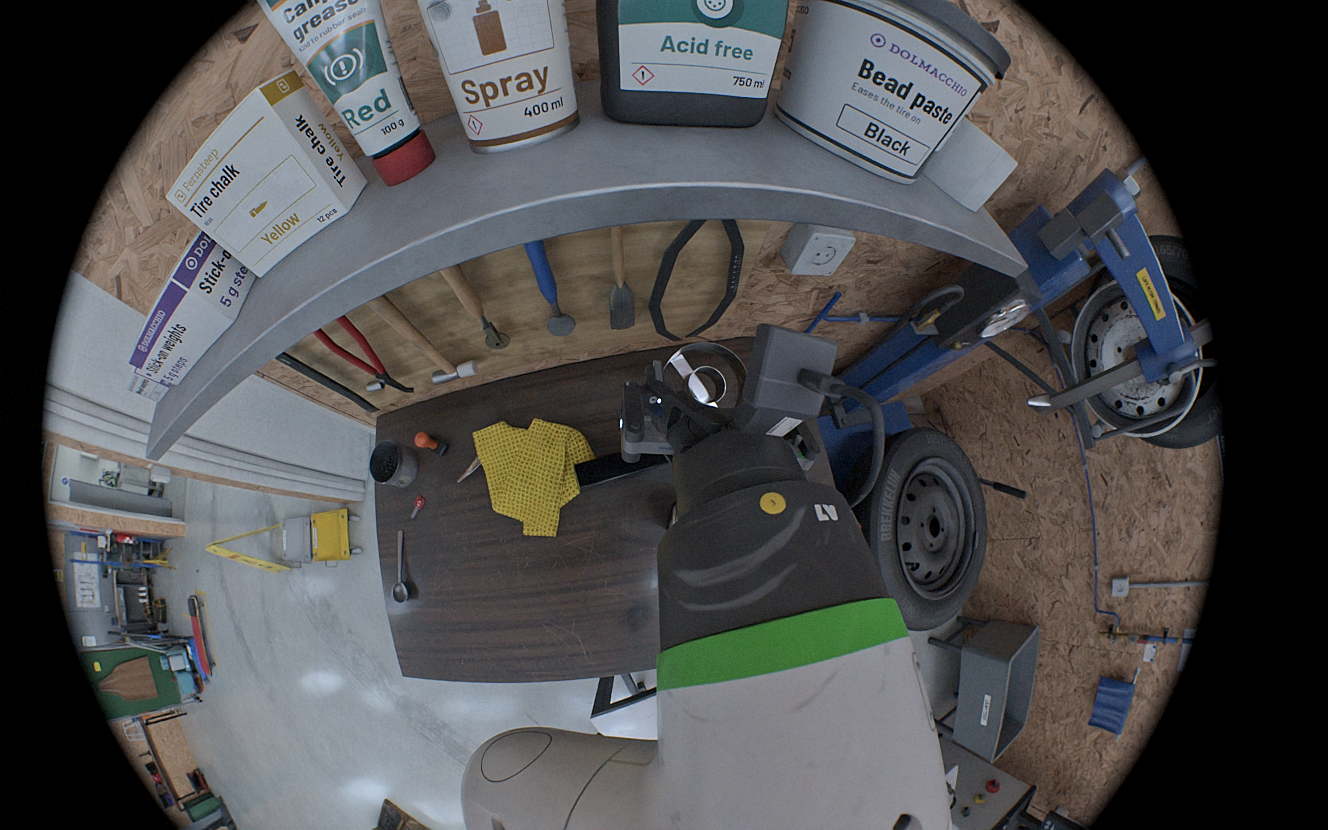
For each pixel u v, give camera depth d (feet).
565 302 1.341
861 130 0.273
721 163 0.312
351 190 0.317
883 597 0.246
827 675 0.184
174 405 0.259
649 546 1.707
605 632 1.591
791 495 0.333
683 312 1.590
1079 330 0.749
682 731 0.221
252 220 0.204
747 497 0.348
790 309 1.747
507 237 0.329
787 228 1.084
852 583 0.247
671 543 0.397
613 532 1.726
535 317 1.394
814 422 1.871
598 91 0.414
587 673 1.529
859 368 2.413
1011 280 0.624
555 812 0.209
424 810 2.972
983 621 3.200
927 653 3.771
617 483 1.791
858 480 2.147
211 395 0.289
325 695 3.536
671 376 1.945
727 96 0.284
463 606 1.614
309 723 3.238
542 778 0.269
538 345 1.632
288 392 1.239
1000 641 2.383
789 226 1.071
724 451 0.468
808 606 0.238
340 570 4.276
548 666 1.537
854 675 0.177
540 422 1.796
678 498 0.523
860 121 0.258
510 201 0.292
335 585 4.197
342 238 0.306
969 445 3.894
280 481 2.751
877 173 0.336
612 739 0.361
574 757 0.306
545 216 0.314
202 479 1.578
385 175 0.309
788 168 0.318
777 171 0.313
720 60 0.221
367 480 4.704
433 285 1.000
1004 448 3.080
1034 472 2.464
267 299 0.292
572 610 1.622
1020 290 0.599
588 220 0.335
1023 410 2.593
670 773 0.204
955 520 1.846
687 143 0.328
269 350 0.307
